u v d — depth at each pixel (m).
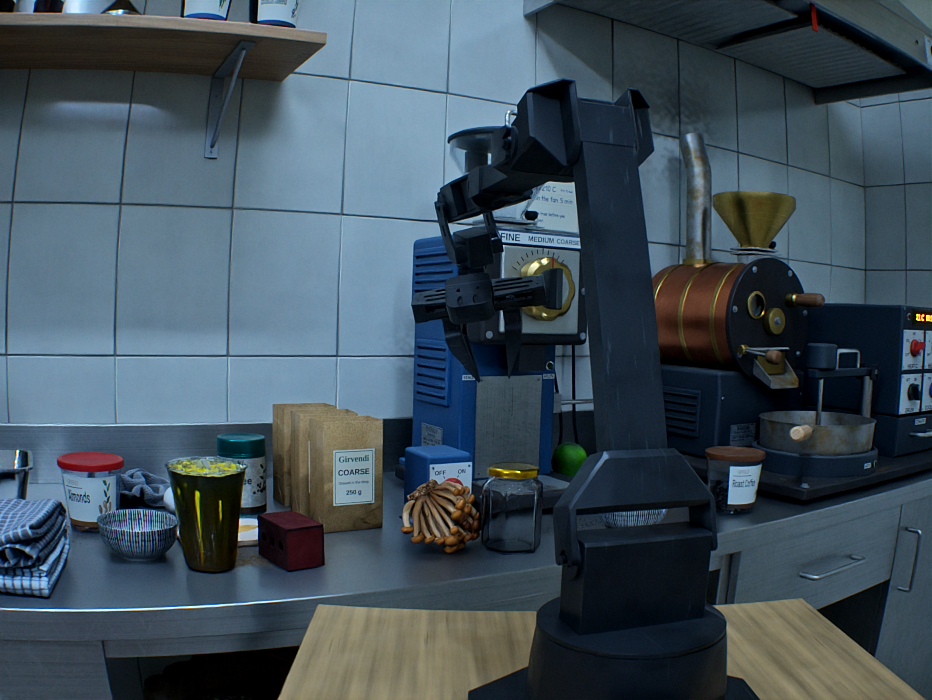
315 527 0.921
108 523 0.912
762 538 1.166
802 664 0.586
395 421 1.517
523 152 0.588
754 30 1.759
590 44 1.717
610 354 0.514
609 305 0.521
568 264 1.260
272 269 1.405
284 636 0.853
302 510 1.145
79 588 0.752
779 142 2.042
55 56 1.102
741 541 1.141
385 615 0.714
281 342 1.421
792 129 2.070
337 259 1.465
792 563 1.250
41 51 1.065
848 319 1.646
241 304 1.381
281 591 0.830
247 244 1.380
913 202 2.100
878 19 1.491
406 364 1.545
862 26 1.455
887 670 0.549
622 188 0.544
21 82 1.142
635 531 0.502
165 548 0.886
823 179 2.147
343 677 0.573
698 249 1.733
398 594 0.870
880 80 1.908
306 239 1.433
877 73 1.830
